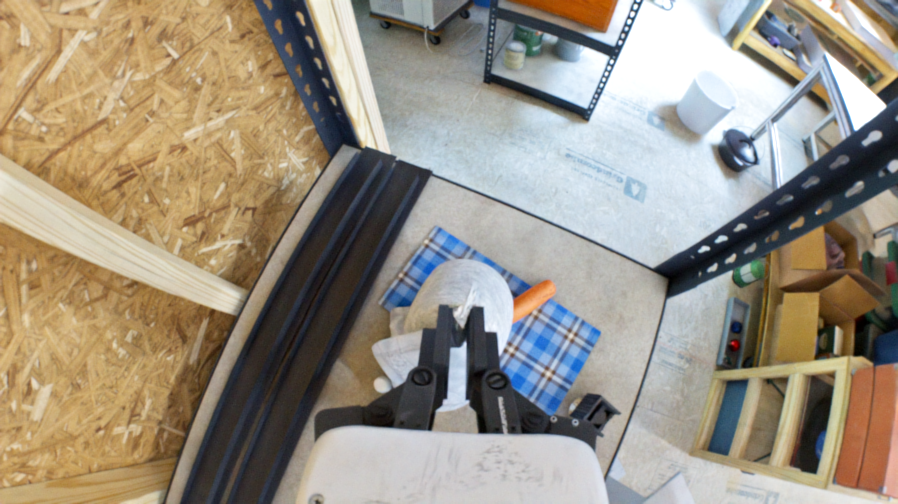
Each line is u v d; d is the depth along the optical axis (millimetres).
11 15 97
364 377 448
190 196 402
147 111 282
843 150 161
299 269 490
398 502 82
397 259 502
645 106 1721
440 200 532
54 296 226
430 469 93
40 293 207
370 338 465
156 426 435
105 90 219
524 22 1297
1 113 123
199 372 533
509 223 519
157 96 286
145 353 391
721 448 1006
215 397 431
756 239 300
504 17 1313
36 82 144
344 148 568
